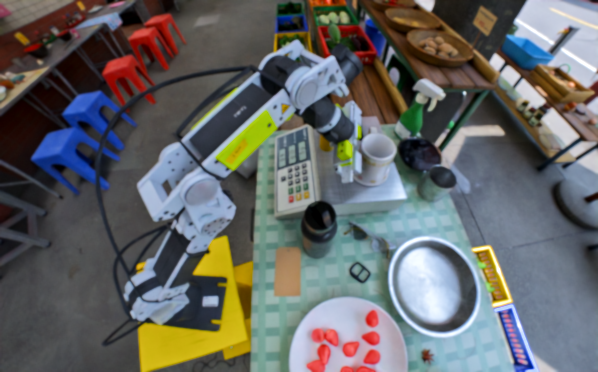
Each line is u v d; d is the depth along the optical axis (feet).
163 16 8.204
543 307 3.359
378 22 3.502
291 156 2.050
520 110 5.734
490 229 4.305
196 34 10.192
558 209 4.465
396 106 3.084
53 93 6.091
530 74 5.104
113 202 4.893
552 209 4.475
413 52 2.682
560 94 4.391
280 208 1.817
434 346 1.339
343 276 1.639
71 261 4.065
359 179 1.706
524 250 3.996
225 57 8.567
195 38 9.903
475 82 2.414
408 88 4.837
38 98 5.607
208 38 9.790
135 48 7.328
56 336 3.255
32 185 5.248
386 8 3.585
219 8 12.435
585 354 2.907
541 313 3.307
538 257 3.887
